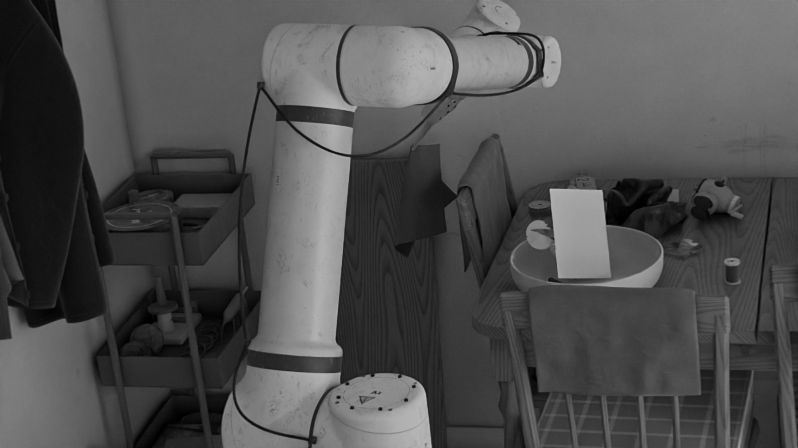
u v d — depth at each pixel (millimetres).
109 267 4125
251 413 2826
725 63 3826
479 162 3644
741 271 3397
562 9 3865
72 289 3591
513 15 3460
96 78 4058
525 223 3746
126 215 3823
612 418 3331
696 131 3902
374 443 2718
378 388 2786
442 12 3933
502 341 3318
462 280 4182
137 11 4108
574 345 3020
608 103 3925
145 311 4277
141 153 4253
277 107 2839
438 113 3538
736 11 3776
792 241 3510
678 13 3808
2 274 3198
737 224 3623
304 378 2805
